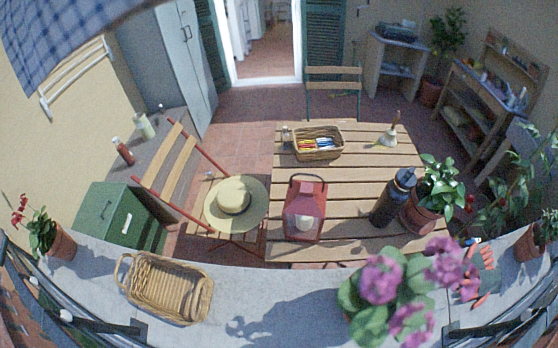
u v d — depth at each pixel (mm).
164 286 449
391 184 455
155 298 425
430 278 162
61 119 685
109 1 92
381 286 173
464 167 1529
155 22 965
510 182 1104
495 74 1027
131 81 1293
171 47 1195
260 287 458
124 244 880
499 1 561
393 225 565
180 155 793
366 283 186
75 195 826
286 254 545
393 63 2144
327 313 404
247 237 863
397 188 430
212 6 1709
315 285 452
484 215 642
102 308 382
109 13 102
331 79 2413
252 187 1023
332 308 410
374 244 536
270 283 463
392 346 320
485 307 295
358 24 1891
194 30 1479
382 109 2142
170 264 452
